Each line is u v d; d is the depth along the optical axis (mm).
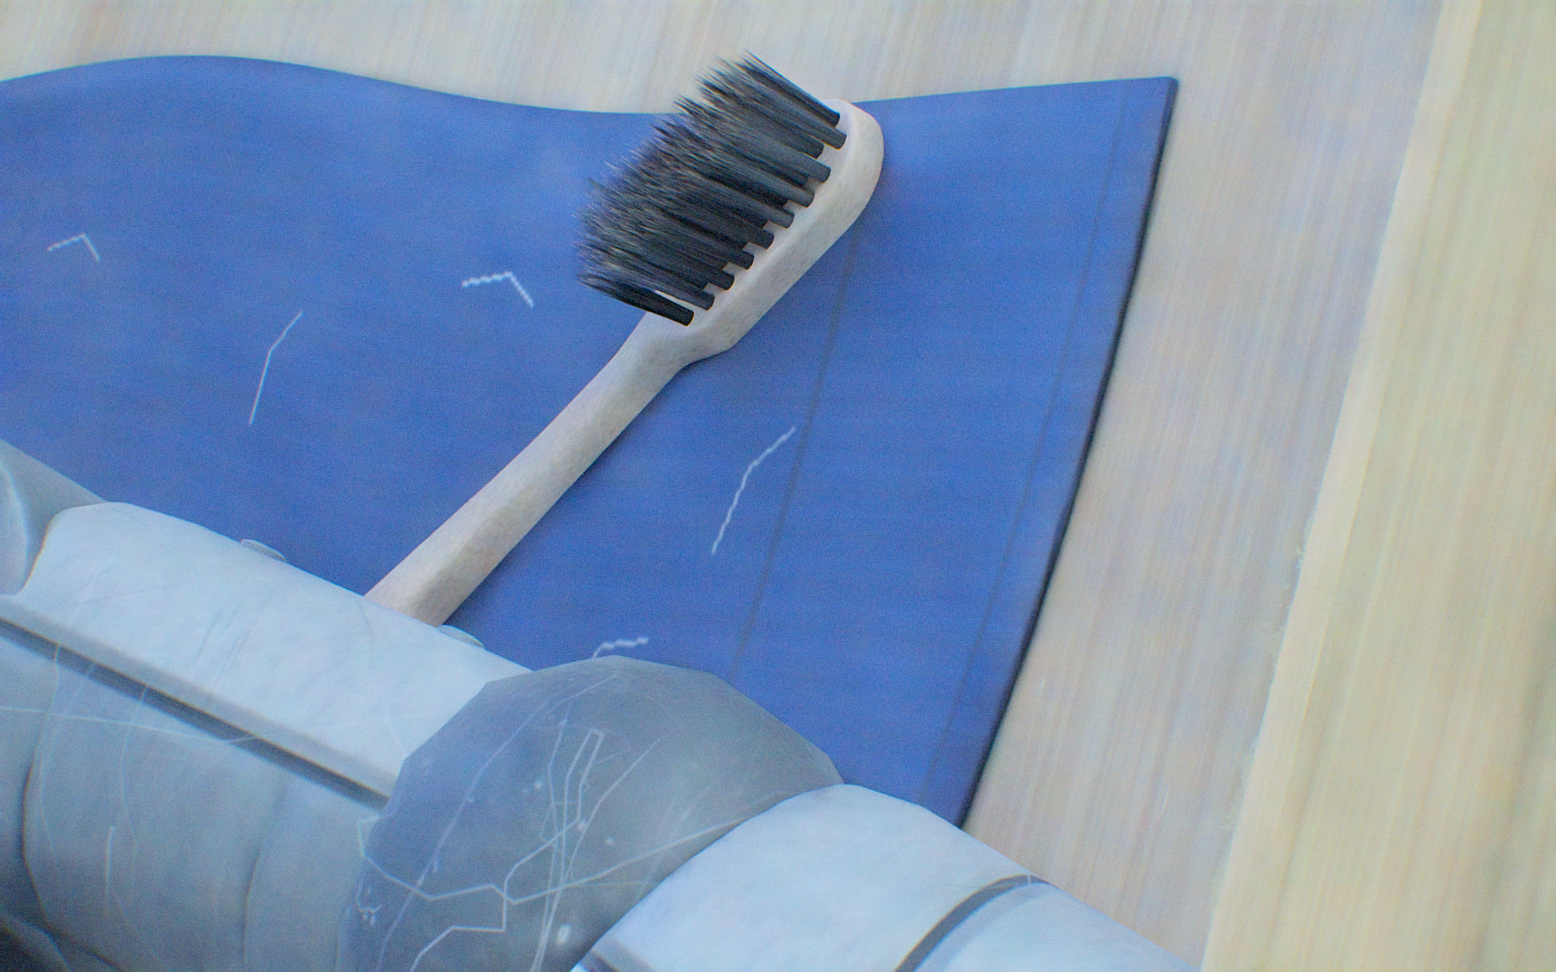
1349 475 300
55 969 184
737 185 353
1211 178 322
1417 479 303
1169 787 301
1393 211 304
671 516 361
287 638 165
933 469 334
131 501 440
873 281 349
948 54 355
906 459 337
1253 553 303
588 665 162
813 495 345
